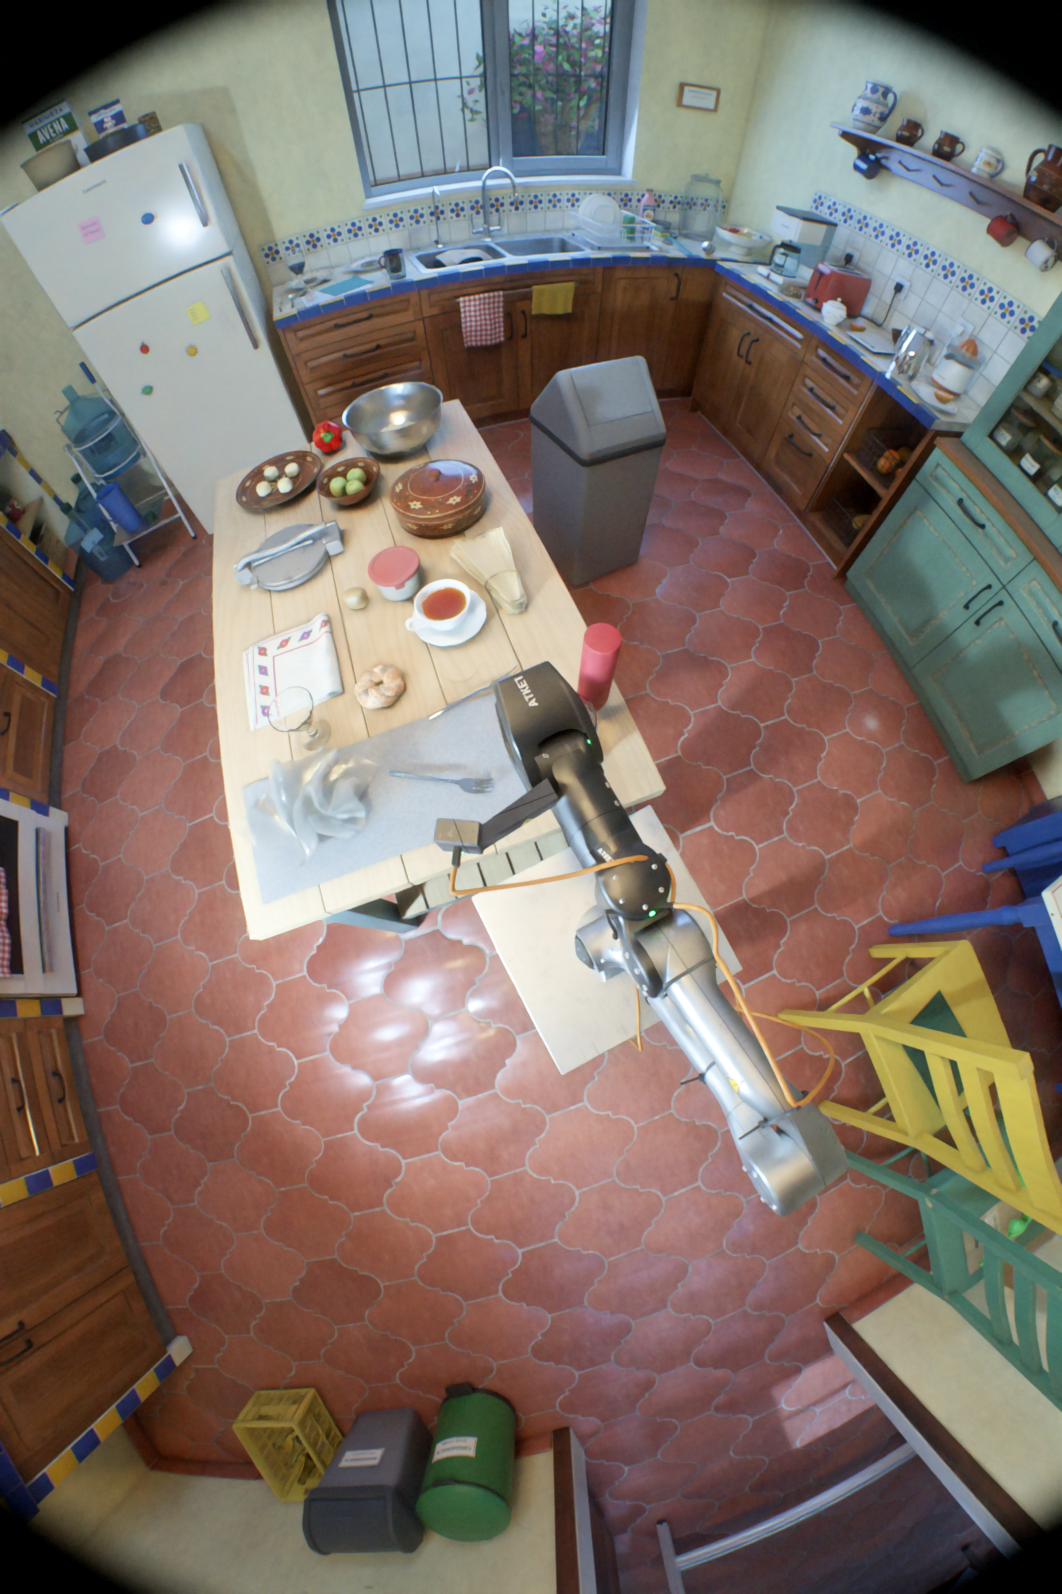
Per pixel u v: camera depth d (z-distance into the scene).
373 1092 1.392
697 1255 1.225
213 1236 1.211
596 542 1.712
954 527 1.268
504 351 1.829
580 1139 1.351
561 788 0.458
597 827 0.443
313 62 0.626
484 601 0.891
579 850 0.455
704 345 1.934
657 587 1.930
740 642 1.850
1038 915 0.881
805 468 1.803
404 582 0.839
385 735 0.807
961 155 0.591
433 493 0.876
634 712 1.755
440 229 1.471
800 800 1.659
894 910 1.540
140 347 1.101
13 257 0.741
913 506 1.388
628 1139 1.349
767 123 1.029
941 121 0.541
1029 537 1.016
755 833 1.626
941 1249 0.826
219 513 1.004
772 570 1.972
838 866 1.589
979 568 1.245
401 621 0.880
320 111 0.820
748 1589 0.659
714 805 1.657
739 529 2.046
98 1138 1.260
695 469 2.177
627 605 1.896
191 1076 1.379
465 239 1.551
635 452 1.363
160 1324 1.036
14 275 0.804
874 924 1.528
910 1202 1.231
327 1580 0.467
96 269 0.779
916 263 1.028
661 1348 1.121
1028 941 1.486
